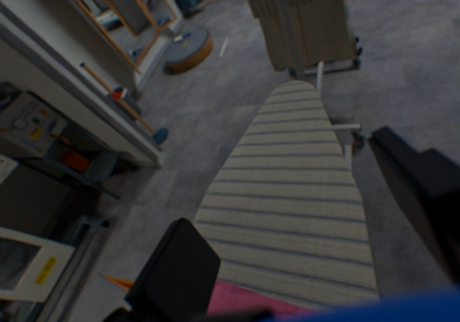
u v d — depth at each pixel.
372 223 1.150
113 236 1.737
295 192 0.431
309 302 0.331
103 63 2.471
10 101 1.375
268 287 0.361
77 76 1.380
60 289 1.454
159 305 0.079
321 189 0.416
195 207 1.604
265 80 2.076
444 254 0.053
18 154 1.536
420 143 1.275
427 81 1.468
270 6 1.150
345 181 0.409
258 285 0.368
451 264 0.054
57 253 1.575
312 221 0.391
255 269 0.383
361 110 1.533
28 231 1.895
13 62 1.257
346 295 0.320
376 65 1.696
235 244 0.419
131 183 1.989
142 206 1.794
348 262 0.340
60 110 1.574
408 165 0.057
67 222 2.023
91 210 1.992
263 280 0.369
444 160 0.063
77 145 2.013
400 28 1.810
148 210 1.749
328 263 0.349
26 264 1.446
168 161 1.966
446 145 1.220
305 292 0.339
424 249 1.021
